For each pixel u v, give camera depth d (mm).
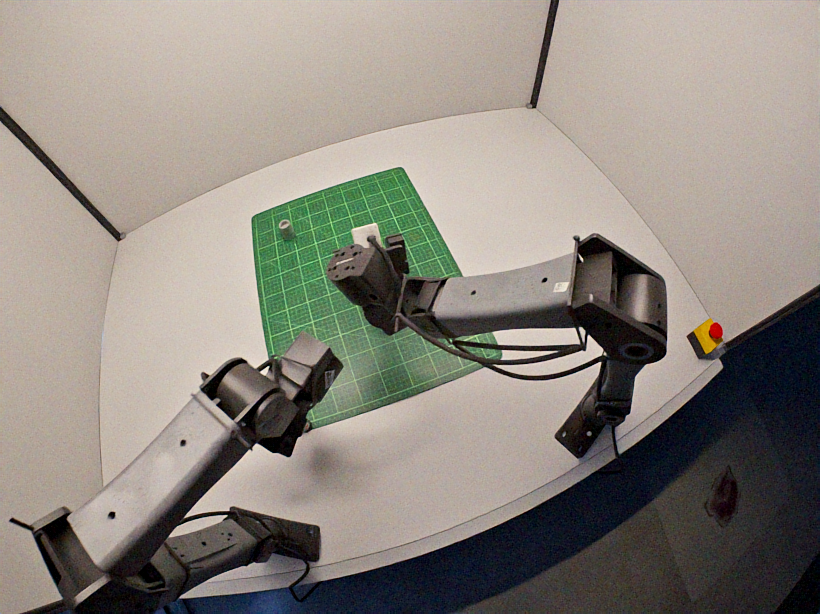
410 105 950
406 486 532
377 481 536
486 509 509
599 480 1219
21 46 290
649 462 1231
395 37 722
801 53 251
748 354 1447
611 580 978
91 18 337
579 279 290
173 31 461
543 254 759
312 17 592
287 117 822
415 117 998
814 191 322
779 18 253
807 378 1321
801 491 995
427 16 688
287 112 808
